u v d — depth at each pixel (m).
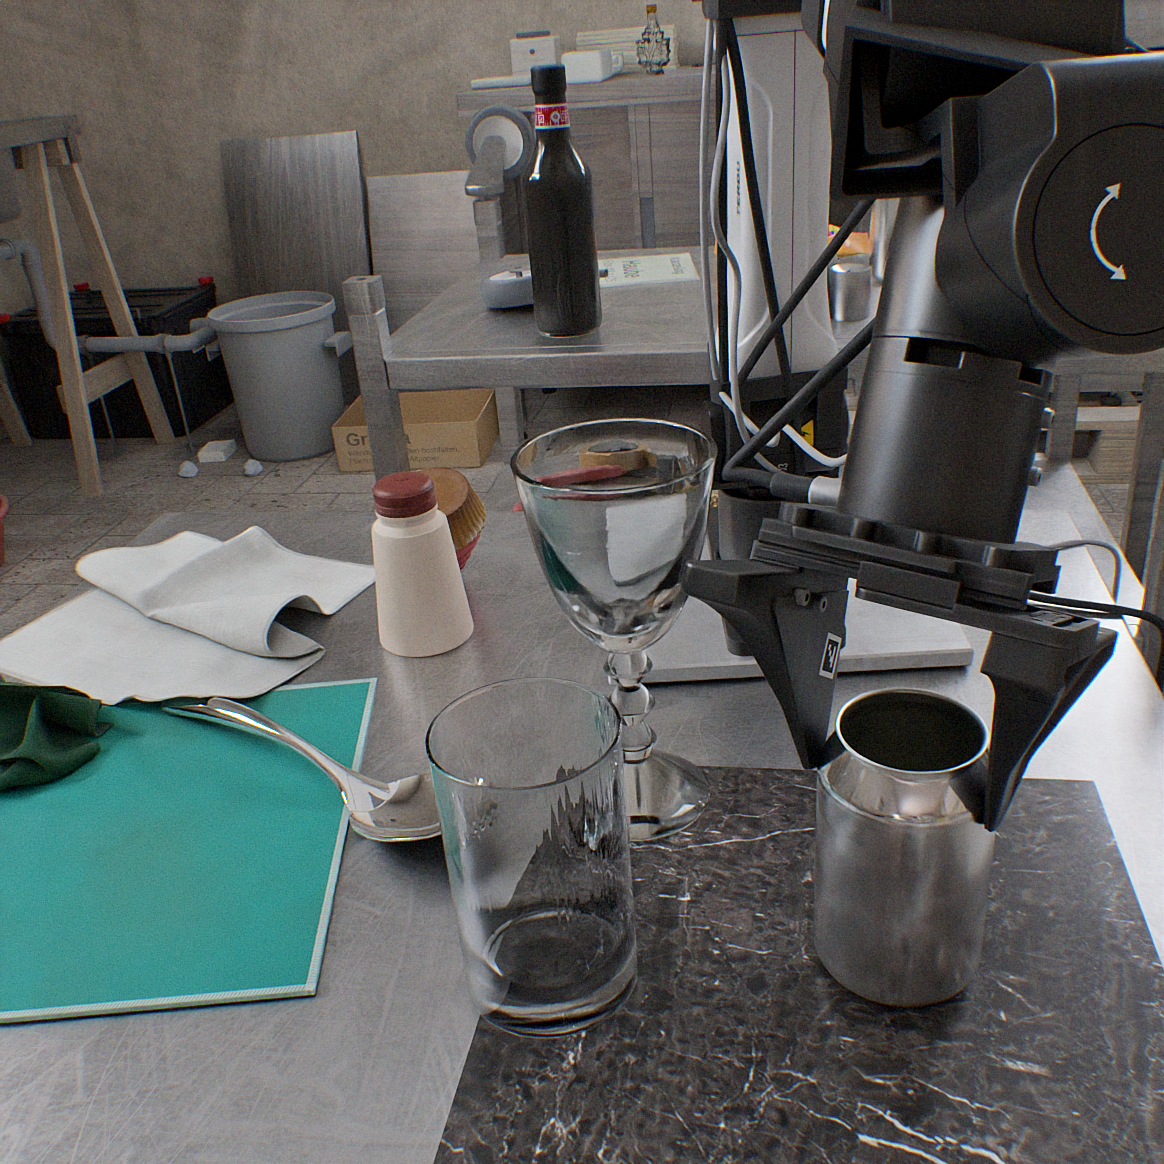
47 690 0.645
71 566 2.418
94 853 0.557
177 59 3.098
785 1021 0.434
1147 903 0.476
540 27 2.905
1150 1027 0.417
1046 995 0.434
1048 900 0.480
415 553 0.684
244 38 3.042
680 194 2.579
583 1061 0.424
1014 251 0.258
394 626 0.706
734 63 0.537
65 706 0.643
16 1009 0.468
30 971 0.487
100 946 0.498
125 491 2.812
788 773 0.574
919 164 0.348
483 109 1.442
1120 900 0.476
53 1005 0.468
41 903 0.526
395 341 1.156
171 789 0.601
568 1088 0.414
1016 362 0.327
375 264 3.209
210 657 0.718
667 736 0.614
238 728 0.621
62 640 0.766
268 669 0.709
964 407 0.328
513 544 0.851
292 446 2.886
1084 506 1.376
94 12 3.076
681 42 2.865
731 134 0.593
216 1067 0.438
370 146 3.119
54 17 3.100
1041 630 0.294
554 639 0.718
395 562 0.687
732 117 0.584
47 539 2.567
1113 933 0.460
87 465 2.778
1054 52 0.306
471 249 3.148
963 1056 0.412
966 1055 0.413
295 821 0.568
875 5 0.320
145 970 0.483
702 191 0.564
